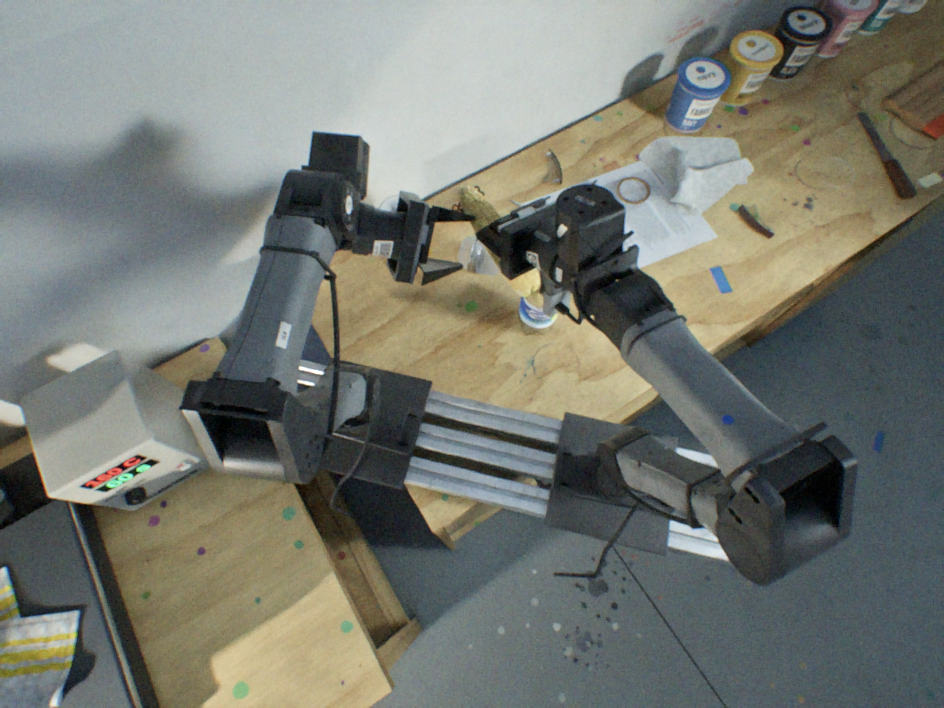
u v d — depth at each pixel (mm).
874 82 1202
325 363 1439
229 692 806
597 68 1070
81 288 802
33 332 818
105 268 797
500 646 1548
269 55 676
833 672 1517
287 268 467
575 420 843
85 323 861
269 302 453
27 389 906
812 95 1187
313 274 481
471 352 942
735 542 443
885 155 1107
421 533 1674
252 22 633
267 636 836
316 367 888
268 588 864
